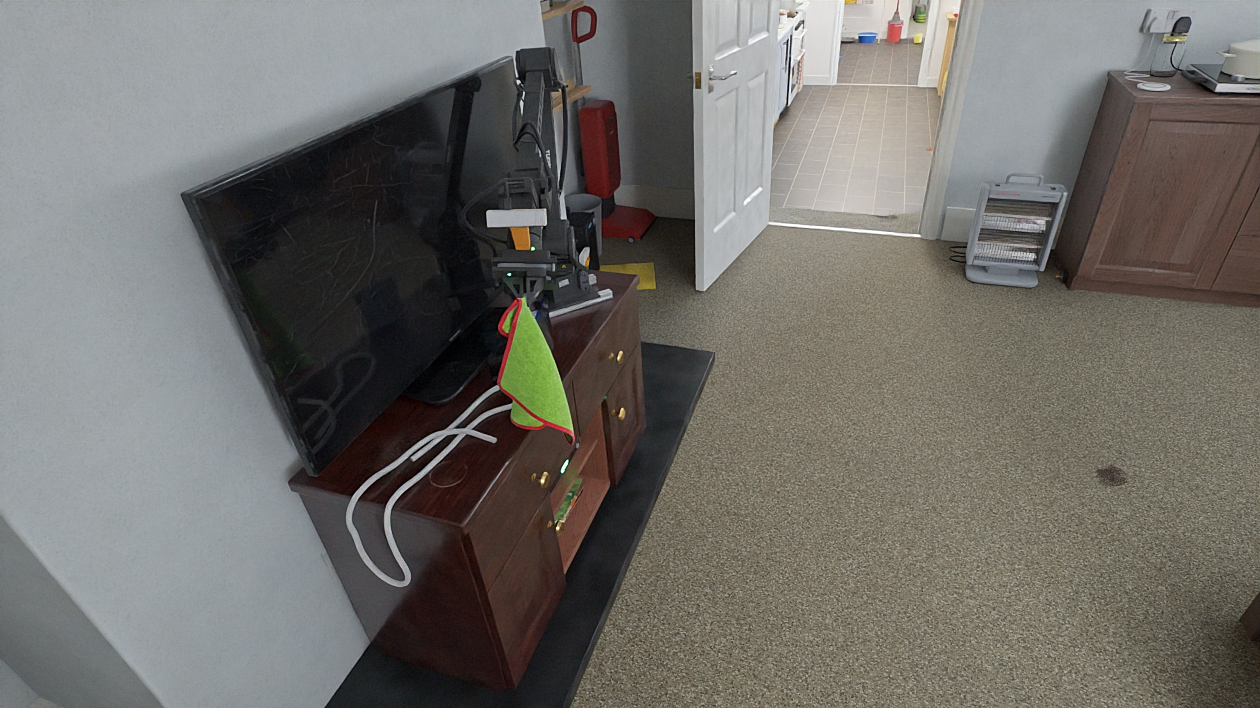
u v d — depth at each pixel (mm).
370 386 1253
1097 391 2233
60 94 826
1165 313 2602
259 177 963
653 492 1910
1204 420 2088
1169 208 2490
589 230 2929
